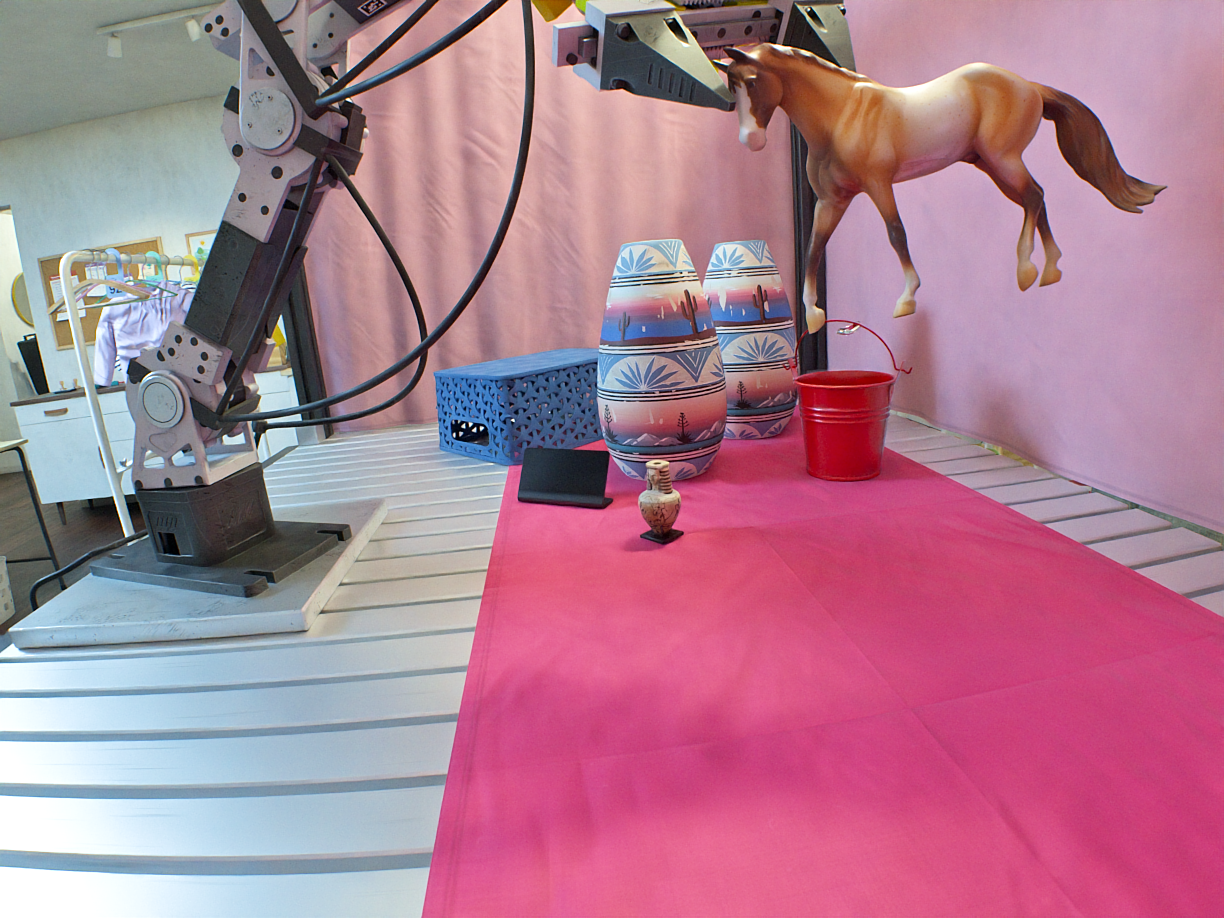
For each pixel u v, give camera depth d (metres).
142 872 0.239
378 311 1.099
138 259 1.685
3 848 0.234
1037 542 0.462
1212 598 0.352
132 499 3.999
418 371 0.502
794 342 0.817
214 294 0.439
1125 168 0.473
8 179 3.395
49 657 0.408
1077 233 0.539
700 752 0.290
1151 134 0.442
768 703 0.320
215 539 0.489
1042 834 0.217
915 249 0.834
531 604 0.448
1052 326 0.590
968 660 0.333
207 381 0.455
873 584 0.430
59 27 2.230
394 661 0.389
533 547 0.549
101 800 0.270
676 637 0.390
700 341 0.653
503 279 1.096
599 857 0.236
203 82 3.201
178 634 0.424
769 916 0.204
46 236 3.519
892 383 0.615
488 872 0.232
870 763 0.270
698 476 0.704
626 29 0.298
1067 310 0.566
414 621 0.438
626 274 0.654
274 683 0.375
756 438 0.840
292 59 0.388
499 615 0.436
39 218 3.485
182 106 3.437
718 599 0.432
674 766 0.282
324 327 1.098
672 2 0.337
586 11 0.308
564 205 1.076
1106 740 0.258
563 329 1.134
